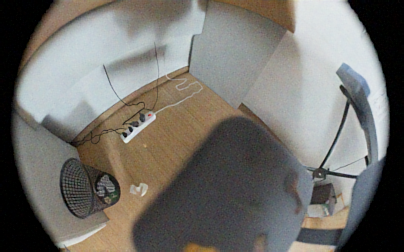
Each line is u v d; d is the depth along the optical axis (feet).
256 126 0.807
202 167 0.592
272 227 0.409
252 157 0.647
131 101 2.480
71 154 1.178
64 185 0.555
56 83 0.491
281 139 2.451
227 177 0.582
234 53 1.944
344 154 0.867
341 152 0.955
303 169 0.674
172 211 0.438
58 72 0.451
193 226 0.409
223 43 1.949
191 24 1.713
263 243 0.328
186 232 0.383
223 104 2.937
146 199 1.523
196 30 1.938
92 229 0.494
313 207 1.227
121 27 0.887
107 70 1.468
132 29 1.045
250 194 0.541
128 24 0.929
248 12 1.139
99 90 1.575
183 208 0.458
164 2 0.971
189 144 2.228
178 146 2.165
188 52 2.849
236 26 1.494
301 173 0.651
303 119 1.701
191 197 0.497
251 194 0.541
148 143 2.071
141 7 0.828
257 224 0.431
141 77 2.315
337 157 1.075
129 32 1.050
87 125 1.704
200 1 1.289
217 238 0.377
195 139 2.306
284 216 0.450
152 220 0.388
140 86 2.490
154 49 1.971
